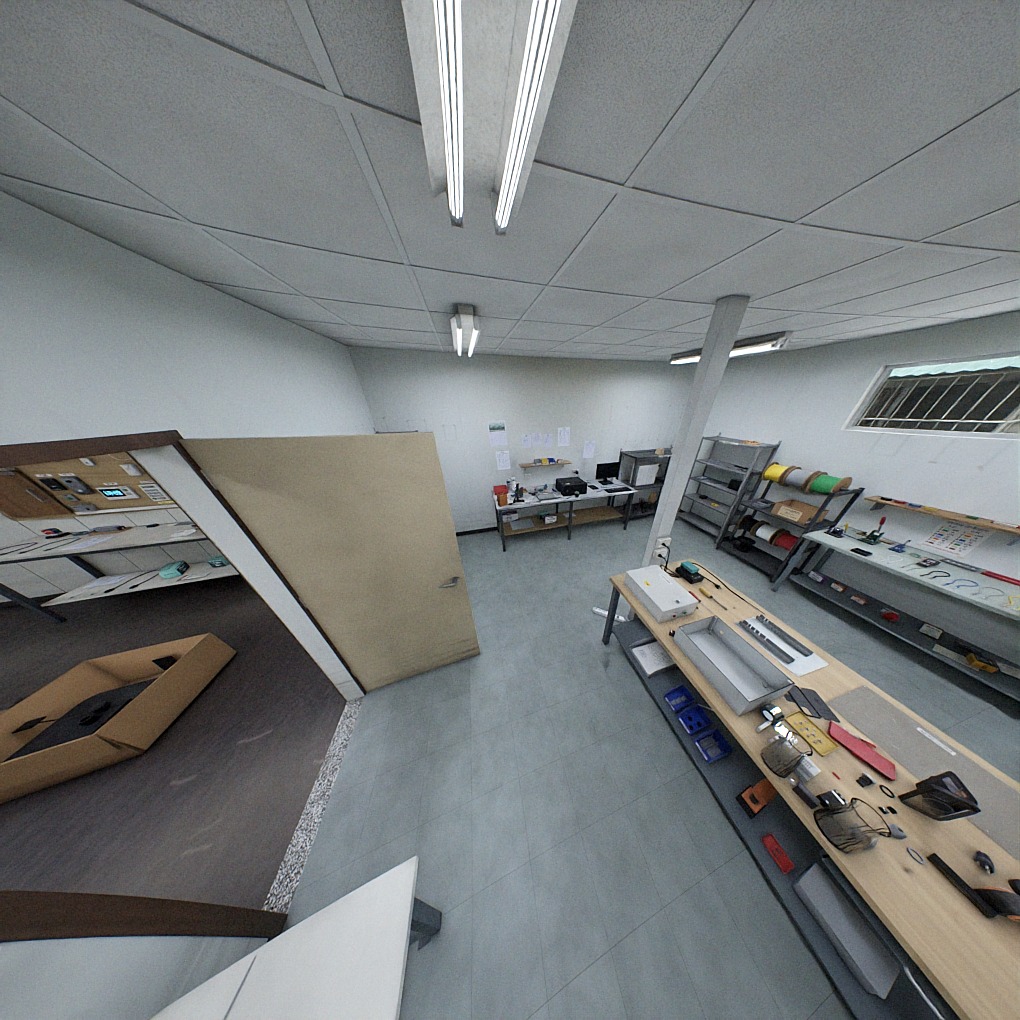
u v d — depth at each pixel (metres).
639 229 0.745
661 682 1.866
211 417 1.135
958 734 1.837
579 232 0.753
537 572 3.277
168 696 1.864
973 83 0.478
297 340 1.826
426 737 1.737
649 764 1.613
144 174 0.647
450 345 2.474
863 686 1.280
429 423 3.190
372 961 0.737
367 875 1.289
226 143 0.546
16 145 0.629
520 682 2.043
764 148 0.532
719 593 1.822
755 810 1.289
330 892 1.259
